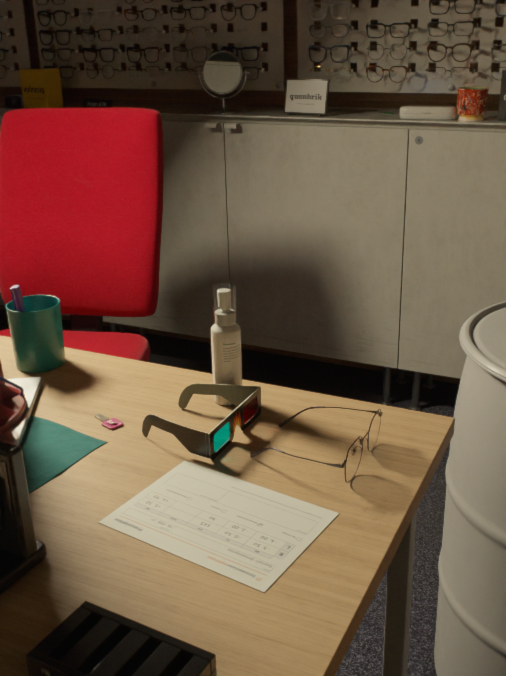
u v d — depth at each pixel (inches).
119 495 35.13
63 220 84.37
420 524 80.63
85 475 36.74
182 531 32.49
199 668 24.52
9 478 28.62
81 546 31.78
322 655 26.05
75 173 84.06
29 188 84.72
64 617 28.01
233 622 27.58
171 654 25.09
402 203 93.02
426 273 94.72
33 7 119.37
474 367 50.20
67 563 30.80
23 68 118.26
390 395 108.04
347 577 29.64
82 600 28.81
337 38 96.76
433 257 93.67
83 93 120.82
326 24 96.75
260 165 99.20
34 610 28.38
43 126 84.44
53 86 110.60
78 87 115.25
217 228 105.04
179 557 30.98
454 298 94.30
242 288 106.60
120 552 31.36
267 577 29.70
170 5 104.67
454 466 52.98
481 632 52.09
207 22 103.27
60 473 36.96
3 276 85.51
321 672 25.38
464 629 53.95
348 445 38.72
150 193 82.20
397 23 90.85
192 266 108.85
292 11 102.74
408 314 97.54
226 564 30.46
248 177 100.49
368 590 29.05
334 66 98.10
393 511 33.49
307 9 97.11
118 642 26.39
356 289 99.40
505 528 48.34
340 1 95.09
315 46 95.86
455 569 54.08
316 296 102.18
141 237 82.29
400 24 90.78
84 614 26.88
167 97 114.87
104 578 29.92
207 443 37.21
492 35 89.21
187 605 28.43
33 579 29.97
